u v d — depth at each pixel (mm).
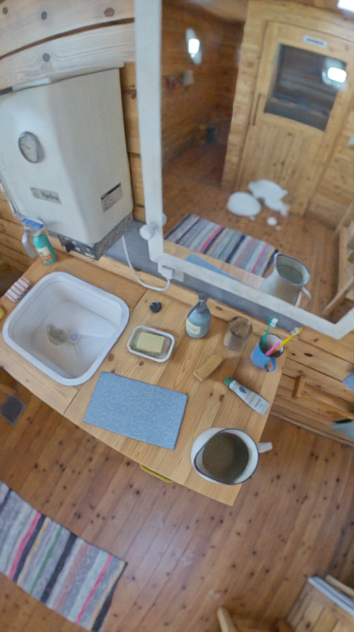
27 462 1161
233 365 694
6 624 515
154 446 567
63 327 863
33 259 1223
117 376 658
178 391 647
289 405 1194
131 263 772
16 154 345
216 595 818
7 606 598
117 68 284
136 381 654
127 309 772
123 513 1074
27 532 924
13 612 584
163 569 907
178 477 529
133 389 640
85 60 296
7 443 1202
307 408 1122
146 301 797
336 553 910
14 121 278
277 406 1286
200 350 715
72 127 288
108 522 1037
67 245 523
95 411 600
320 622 516
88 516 1043
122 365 678
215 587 849
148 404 621
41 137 294
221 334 746
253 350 683
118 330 731
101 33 243
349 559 871
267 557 944
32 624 565
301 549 955
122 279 841
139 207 584
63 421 1323
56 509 1038
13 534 897
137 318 761
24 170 375
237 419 612
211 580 875
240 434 445
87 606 717
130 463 1230
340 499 1106
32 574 776
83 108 282
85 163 353
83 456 1226
